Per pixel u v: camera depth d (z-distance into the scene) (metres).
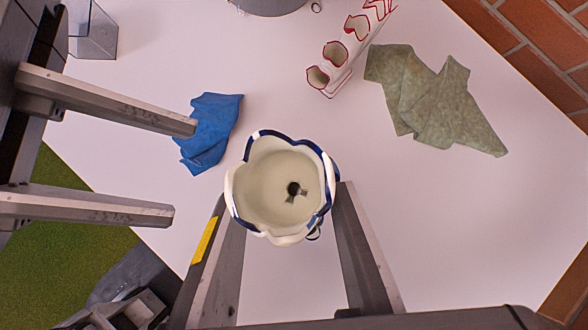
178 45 0.518
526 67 0.635
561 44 0.550
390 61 0.538
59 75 0.088
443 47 0.560
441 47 0.559
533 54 0.602
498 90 0.558
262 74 0.524
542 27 0.552
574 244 0.531
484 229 0.521
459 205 0.523
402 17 0.561
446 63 0.529
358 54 0.444
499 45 0.642
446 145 0.508
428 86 0.521
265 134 0.086
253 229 0.089
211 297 0.067
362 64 0.542
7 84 0.082
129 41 0.512
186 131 0.115
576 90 0.596
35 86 0.085
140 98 0.501
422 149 0.530
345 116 0.526
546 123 0.557
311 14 0.546
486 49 0.567
